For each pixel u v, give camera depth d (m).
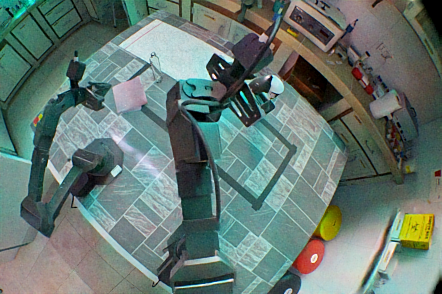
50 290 1.149
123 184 0.679
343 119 0.822
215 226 0.216
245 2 0.661
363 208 0.832
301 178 0.676
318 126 0.726
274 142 0.709
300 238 0.621
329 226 0.905
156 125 0.726
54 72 1.667
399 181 0.527
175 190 0.674
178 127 0.219
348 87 0.613
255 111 0.261
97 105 0.401
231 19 0.895
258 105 0.272
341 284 0.588
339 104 0.776
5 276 1.114
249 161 0.693
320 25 0.529
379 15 0.283
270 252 0.615
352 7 0.424
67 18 1.533
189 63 0.785
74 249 1.272
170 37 0.828
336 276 0.680
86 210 0.659
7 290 1.058
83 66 0.333
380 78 0.566
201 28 0.850
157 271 0.599
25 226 1.057
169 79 0.771
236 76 0.243
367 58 0.612
